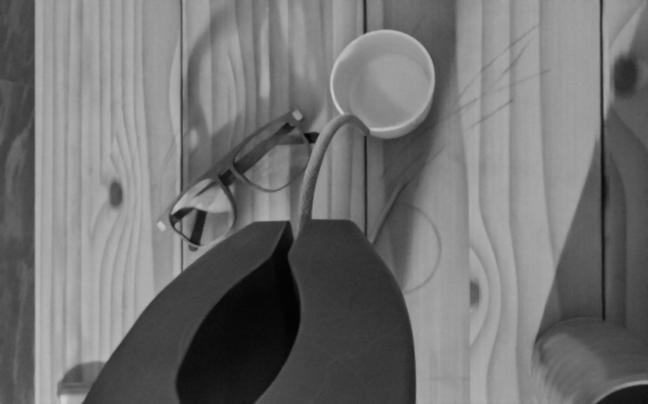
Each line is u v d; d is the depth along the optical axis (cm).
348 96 32.0
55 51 41.4
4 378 140.1
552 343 27.3
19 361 138.6
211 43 37.1
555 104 30.1
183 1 37.8
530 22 30.5
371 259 11.7
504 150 30.9
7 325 139.9
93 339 40.1
